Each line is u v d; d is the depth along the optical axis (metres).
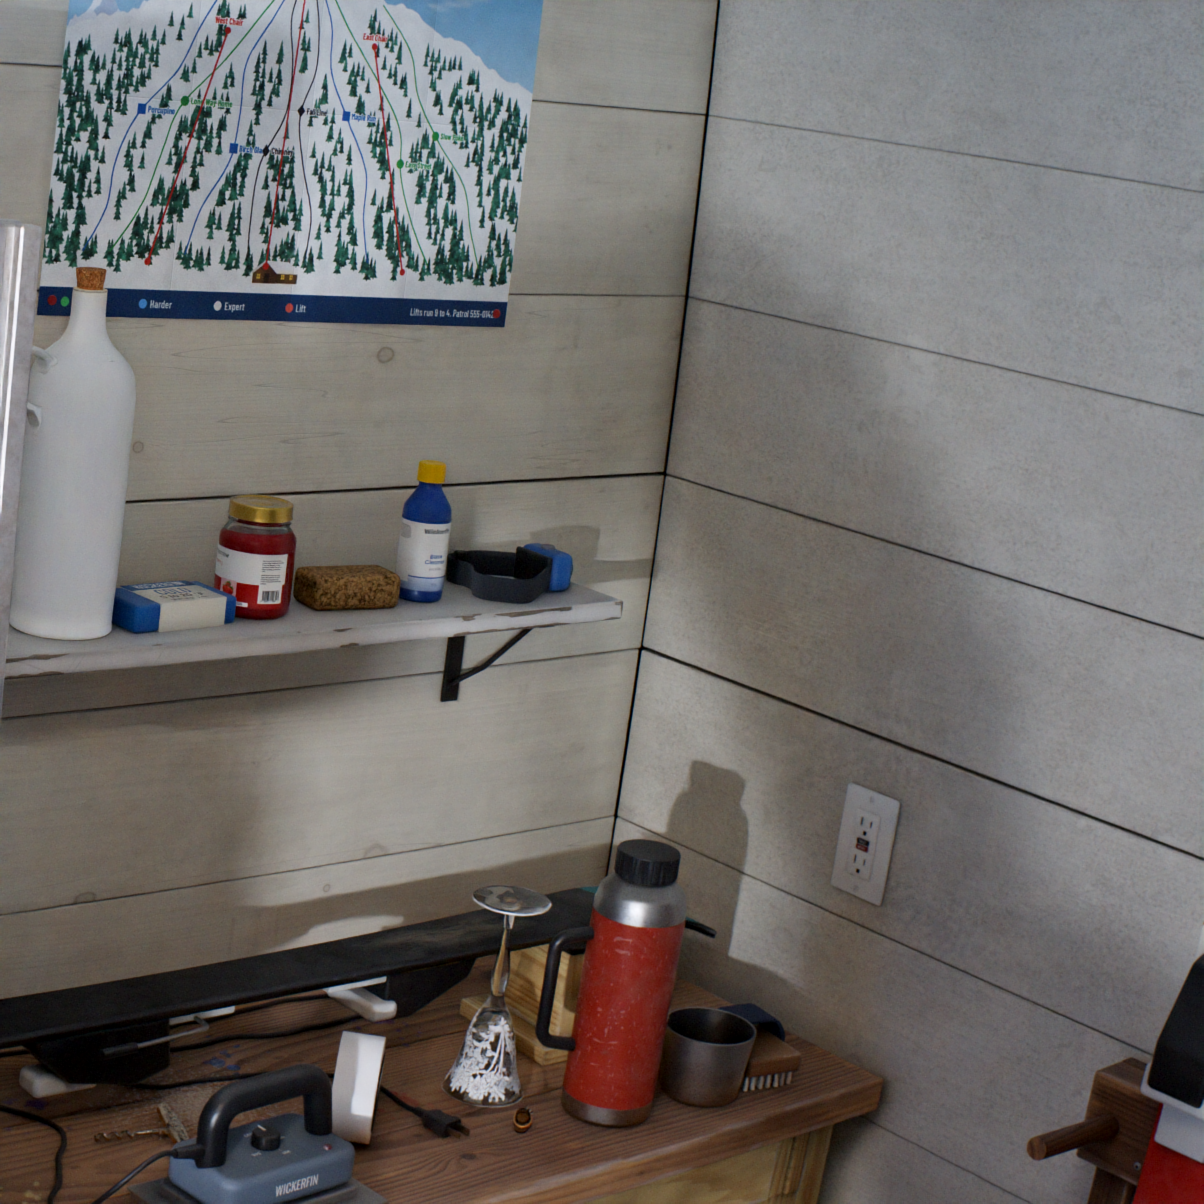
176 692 2.342
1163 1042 1.933
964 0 2.272
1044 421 2.205
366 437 2.407
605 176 2.512
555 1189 2.094
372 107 2.329
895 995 2.357
